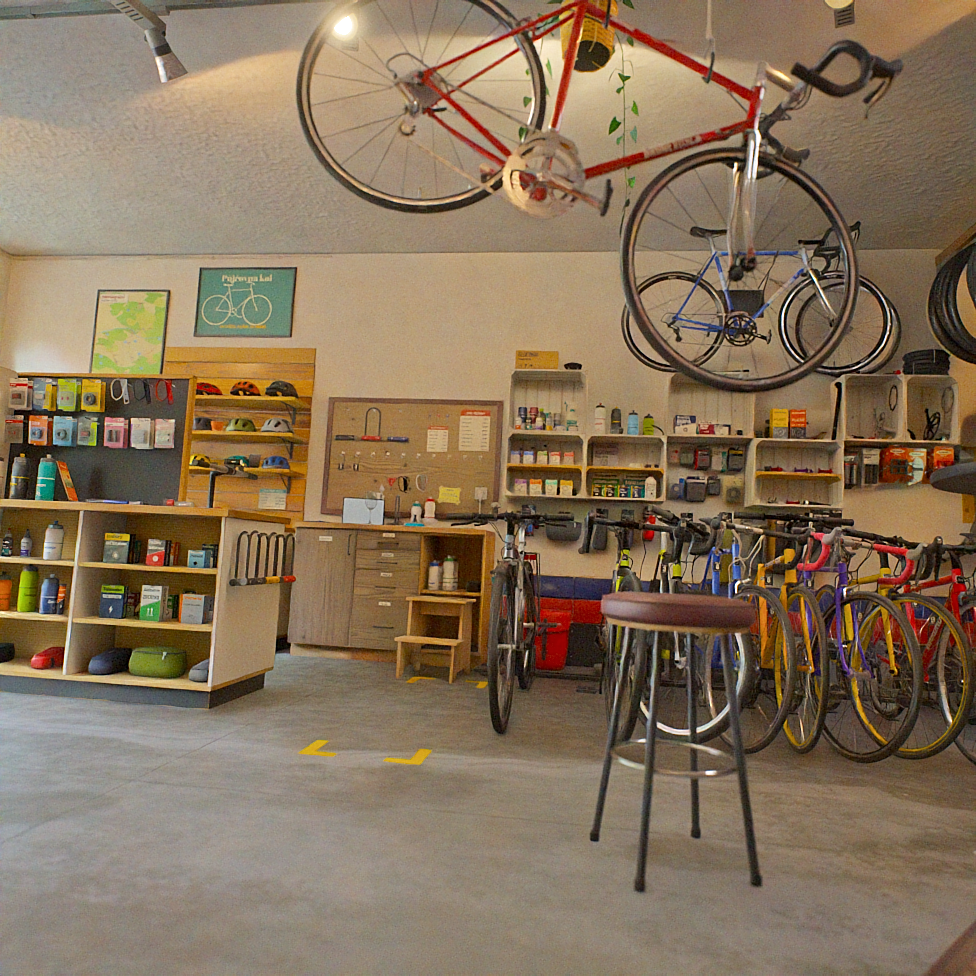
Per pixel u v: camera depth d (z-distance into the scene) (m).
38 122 4.065
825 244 5.087
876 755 2.767
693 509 5.109
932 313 4.678
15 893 1.498
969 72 3.288
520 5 3.022
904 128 3.727
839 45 1.821
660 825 2.075
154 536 3.635
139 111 3.916
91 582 3.422
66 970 1.242
